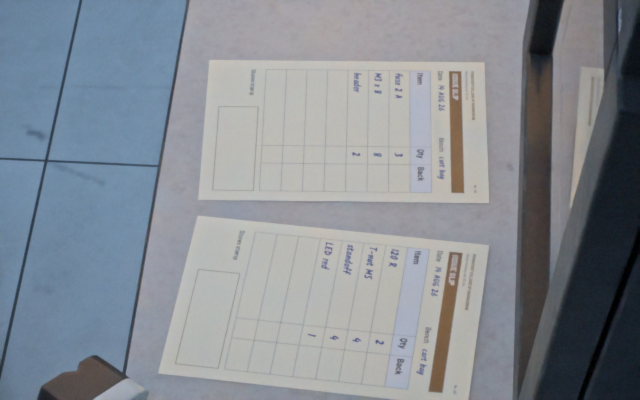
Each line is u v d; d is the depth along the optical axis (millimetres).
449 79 931
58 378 347
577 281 582
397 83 930
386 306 851
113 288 1809
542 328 667
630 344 631
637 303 596
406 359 835
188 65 940
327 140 909
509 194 889
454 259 866
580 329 621
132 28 2008
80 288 1809
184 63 941
